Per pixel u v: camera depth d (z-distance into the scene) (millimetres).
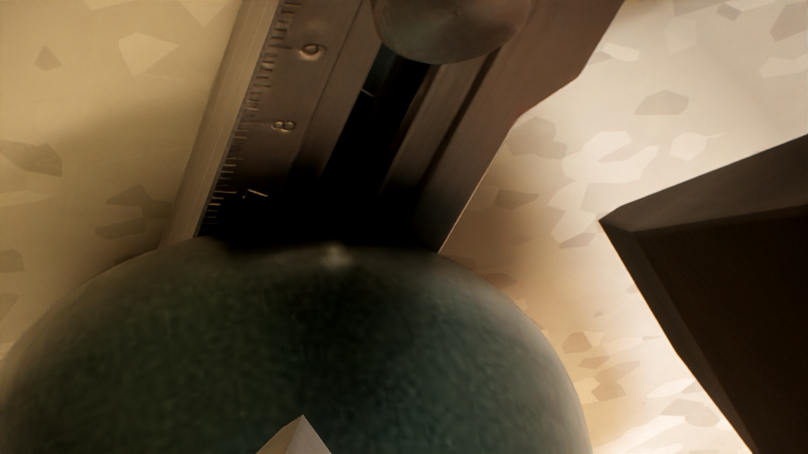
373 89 157
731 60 165
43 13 148
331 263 153
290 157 156
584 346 211
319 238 157
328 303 149
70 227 176
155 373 147
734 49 164
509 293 198
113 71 155
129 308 152
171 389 146
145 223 177
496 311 159
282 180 159
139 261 158
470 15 138
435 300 154
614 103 169
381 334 149
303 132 153
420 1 136
